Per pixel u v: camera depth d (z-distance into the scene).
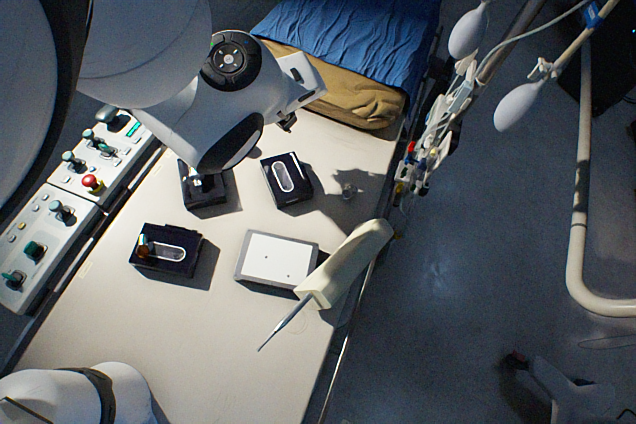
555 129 2.265
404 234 0.732
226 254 0.626
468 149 1.991
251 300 0.597
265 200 0.693
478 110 2.181
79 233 0.591
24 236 0.565
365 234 0.602
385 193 1.078
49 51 0.055
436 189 1.802
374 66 0.829
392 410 1.264
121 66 0.152
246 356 0.552
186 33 0.167
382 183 0.770
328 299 0.524
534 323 1.545
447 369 1.375
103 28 0.125
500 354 1.445
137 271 0.580
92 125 1.593
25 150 0.058
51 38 0.055
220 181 0.660
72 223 0.585
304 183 0.693
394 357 1.361
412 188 0.672
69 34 0.058
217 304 0.582
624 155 2.316
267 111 0.433
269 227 0.668
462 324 1.479
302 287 0.562
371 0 0.980
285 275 0.603
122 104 0.191
